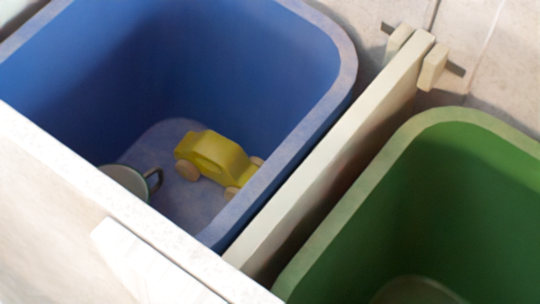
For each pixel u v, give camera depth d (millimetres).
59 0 902
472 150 879
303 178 764
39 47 896
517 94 849
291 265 765
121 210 573
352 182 909
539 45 785
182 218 1101
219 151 1080
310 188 770
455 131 864
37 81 921
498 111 884
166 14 1027
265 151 1119
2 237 878
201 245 563
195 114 1161
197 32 1039
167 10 1023
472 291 1041
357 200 801
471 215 950
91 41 963
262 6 935
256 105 1064
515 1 757
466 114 855
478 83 872
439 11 830
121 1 972
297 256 770
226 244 886
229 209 790
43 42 897
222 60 1046
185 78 1111
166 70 1100
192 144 1096
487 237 958
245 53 1009
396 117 912
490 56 835
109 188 580
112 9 966
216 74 1073
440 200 954
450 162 902
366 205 819
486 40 815
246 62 1019
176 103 1150
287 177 943
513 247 942
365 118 799
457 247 1003
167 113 1162
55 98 961
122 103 1078
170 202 1111
